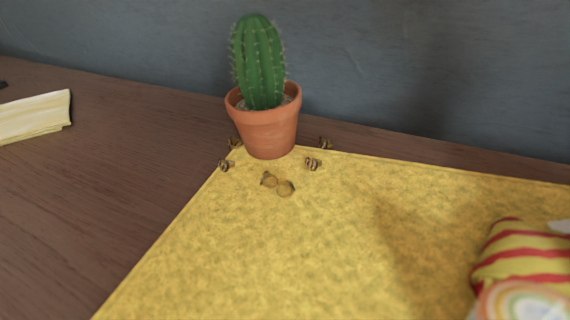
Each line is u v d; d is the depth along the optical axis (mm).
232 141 423
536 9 373
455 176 339
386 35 471
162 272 280
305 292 252
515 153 480
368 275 259
